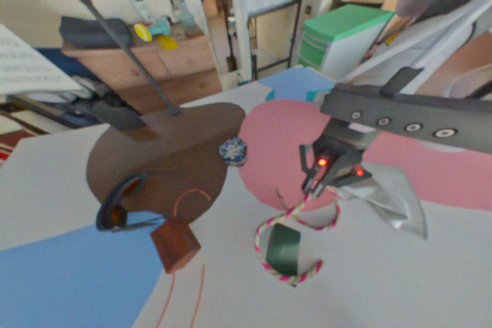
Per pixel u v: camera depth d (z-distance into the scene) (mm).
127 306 306
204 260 327
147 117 643
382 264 312
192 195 416
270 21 2596
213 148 517
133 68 976
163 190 432
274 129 555
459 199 380
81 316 311
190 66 1093
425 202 376
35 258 371
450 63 2091
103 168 494
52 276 349
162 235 301
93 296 321
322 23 1336
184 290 305
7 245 392
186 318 287
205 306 291
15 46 689
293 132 539
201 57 1086
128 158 513
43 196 452
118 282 326
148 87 1074
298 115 594
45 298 332
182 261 285
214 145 525
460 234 343
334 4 1786
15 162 526
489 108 108
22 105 1166
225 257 326
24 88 738
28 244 388
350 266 309
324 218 358
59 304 324
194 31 1018
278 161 465
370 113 127
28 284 348
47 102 1011
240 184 425
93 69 925
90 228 391
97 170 491
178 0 1110
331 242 331
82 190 453
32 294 339
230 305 288
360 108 128
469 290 302
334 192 371
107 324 300
